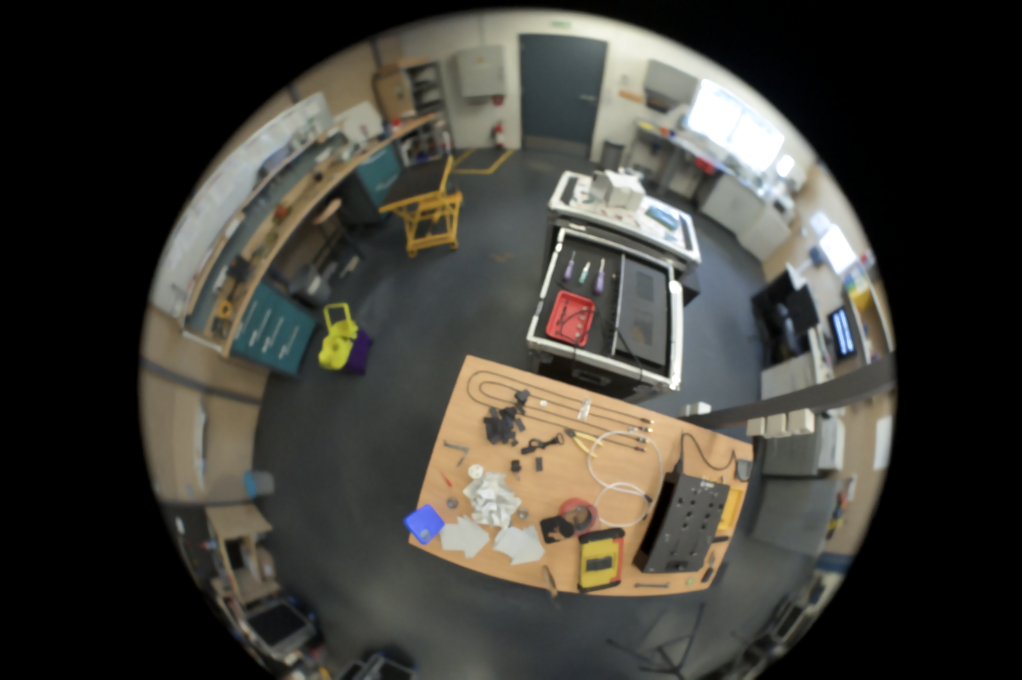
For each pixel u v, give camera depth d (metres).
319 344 1.584
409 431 1.413
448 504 0.599
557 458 0.638
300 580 1.057
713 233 1.846
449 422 0.667
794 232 0.910
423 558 1.218
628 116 1.231
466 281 1.648
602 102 1.152
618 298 0.777
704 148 1.109
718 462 0.609
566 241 0.881
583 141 1.873
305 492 1.300
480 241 1.743
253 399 1.350
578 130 1.715
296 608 0.819
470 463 0.640
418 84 0.887
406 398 1.461
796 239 0.920
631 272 0.791
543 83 1.051
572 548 0.575
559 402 0.673
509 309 1.583
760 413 0.438
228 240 0.504
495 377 0.693
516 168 2.061
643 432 0.646
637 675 0.764
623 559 0.557
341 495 1.309
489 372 0.693
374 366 1.518
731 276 1.686
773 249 1.414
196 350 0.531
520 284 1.629
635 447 0.628
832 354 0.682
